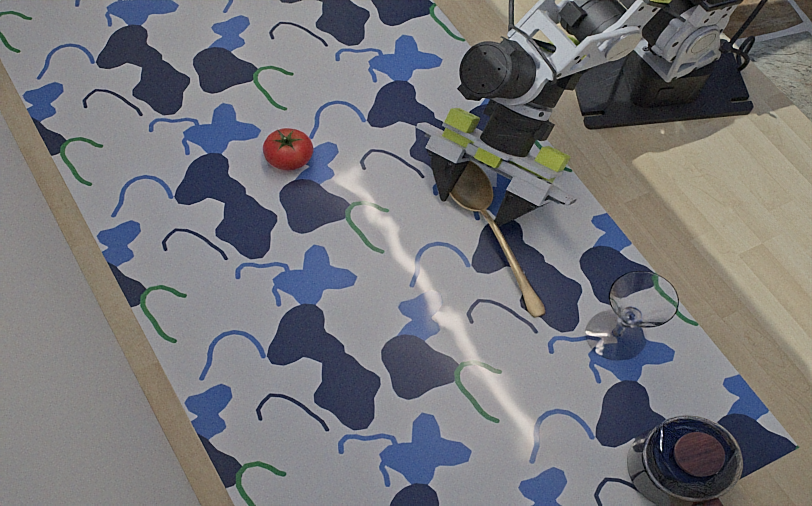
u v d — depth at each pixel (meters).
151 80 1.132
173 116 1.108
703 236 1.039
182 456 0.921
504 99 0.916
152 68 1.140
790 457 0.925
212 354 0.969
